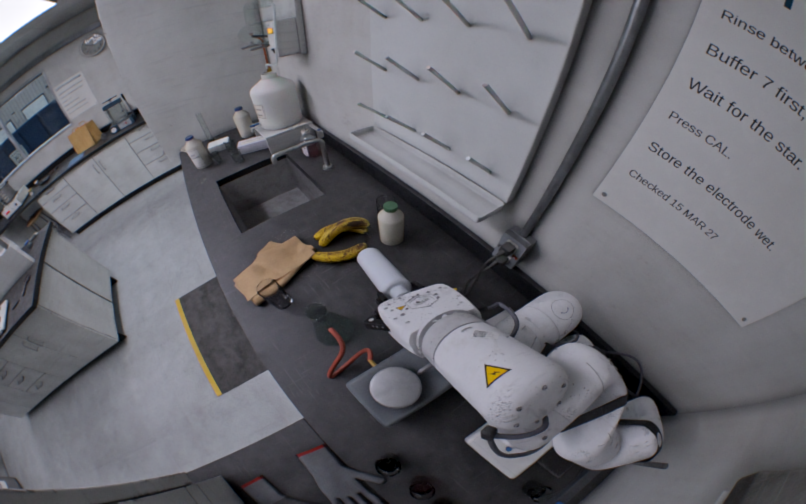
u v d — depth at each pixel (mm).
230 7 717
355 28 567
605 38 236
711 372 379
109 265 1730
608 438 236
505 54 353
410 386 504
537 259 692
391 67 567
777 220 186
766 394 245
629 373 594
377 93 684
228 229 911
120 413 1036
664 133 275
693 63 168
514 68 364
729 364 333
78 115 1325
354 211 976
